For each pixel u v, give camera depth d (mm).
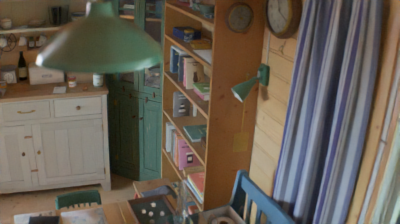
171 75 2828
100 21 932
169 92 2987
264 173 2217
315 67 1561
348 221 1536
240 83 2083
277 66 2000
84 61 864
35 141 2920
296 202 1679
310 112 1628
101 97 3006
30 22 2901
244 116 2228
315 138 1542
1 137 2815
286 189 1783
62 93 2872
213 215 1764
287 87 1931
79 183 3177
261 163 2240
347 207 1514
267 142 2159
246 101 2198
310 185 1615
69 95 2882
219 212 1951
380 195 1394
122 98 3253
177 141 2809
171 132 2968
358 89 1379
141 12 2935
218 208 1938
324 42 1451
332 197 1529
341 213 1537
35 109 2837
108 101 3346
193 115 2917
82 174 3159
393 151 1324
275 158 2091
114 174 3554
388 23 1261
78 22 937
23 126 2845
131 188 3363
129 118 3289
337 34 1399
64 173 3106
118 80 3214
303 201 1645
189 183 2647
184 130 2681
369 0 1267
